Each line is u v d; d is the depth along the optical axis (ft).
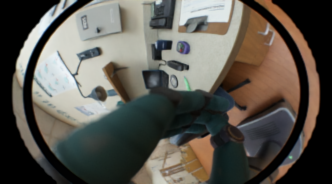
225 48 0.383
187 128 0.357
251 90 1.576
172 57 1.201
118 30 0.963
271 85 0.960
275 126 0.546
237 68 1.827
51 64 0.660
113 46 1.339
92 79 1.717
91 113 2.721
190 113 0.309
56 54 0.622
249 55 0.571
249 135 1.125
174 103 0.170
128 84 2.417
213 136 0.258
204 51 0.572
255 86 1.428
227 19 0.224
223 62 0.452
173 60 1.165
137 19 1.015
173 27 0.800
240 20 0.169
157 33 1.406
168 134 0.313
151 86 2.412
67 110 1.930
